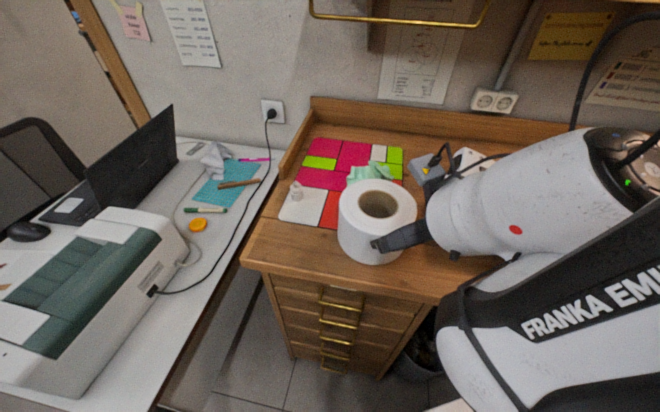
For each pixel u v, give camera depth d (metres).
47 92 1.678
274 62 0.866
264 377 1.155
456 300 0.188
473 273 0.533
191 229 0.782
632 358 0.100
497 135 0.864
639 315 0.095
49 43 1.650
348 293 0.621
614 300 0.099
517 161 0.199
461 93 0.820
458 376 0.180
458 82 0.800
